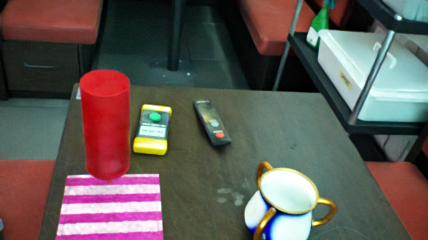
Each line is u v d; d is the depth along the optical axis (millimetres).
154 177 812
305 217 673
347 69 1471
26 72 2050
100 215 720
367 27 2160
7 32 1891
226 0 3262
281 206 781
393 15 1233
